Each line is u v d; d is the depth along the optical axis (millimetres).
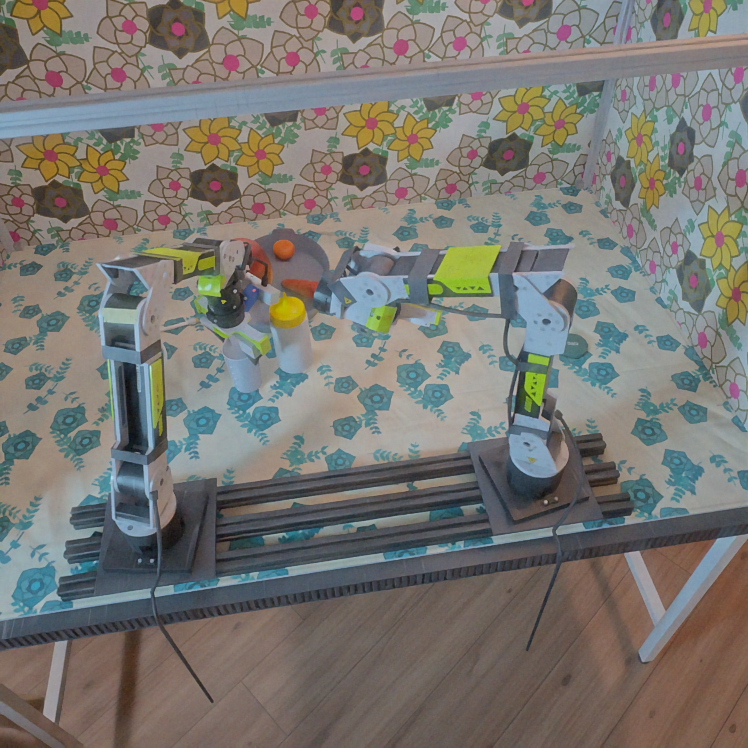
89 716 1751
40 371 1421
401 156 1686
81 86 1448
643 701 1739
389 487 1207
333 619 1904
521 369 935
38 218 1662
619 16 1506
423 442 1271
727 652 1815
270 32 1425
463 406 1327
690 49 542
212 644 1866
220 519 1139
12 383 1400
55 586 1099
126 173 1610
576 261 1615
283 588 1090
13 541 1156
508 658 1820
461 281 869
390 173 1717
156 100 508
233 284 1187
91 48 1395
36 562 1129
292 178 1686
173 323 1508
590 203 1772
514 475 1118
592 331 1456
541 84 545
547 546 1126
